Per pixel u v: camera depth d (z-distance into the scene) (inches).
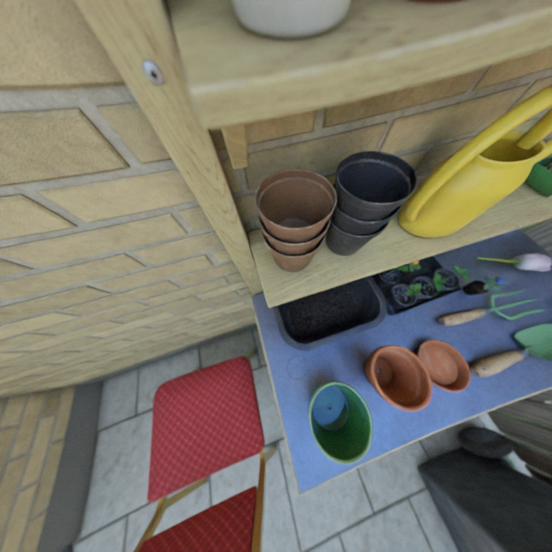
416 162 14.70
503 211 15.63
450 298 23.30
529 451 38.49
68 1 5.38
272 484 40.63
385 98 9.81
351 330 17.99
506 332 21.57
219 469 29.20
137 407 46.77
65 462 39.27
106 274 14.71
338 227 11.32
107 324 22.28
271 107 4.07
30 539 33.77
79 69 6.24
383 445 17.39
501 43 4.63
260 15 4.07
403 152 13.59
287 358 20.50
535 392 19.22
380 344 21.04
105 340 26.51
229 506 24.92
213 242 15.23
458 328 21.76
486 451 37.68
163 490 28.33
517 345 21.00
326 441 15.92
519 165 10.11
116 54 5.02
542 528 26.60
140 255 14.01
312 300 21.95
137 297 19.05
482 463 37.57
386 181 10.79
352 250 12.91
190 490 35.50
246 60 3.93
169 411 31.33
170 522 38.93
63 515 37.71
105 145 7.92
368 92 4.46
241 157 7.40
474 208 11.73
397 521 38.60
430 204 12.36
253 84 3.68
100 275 14.61
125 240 12.38
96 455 43.39
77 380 40.90
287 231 8.18
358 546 37.36
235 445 29.46
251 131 9.03
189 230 13.49
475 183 10.67
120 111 7.22
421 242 14.46
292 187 10.34
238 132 5.65
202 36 4.43
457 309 22.71
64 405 40.95
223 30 4.58
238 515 23.63
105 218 10.71
